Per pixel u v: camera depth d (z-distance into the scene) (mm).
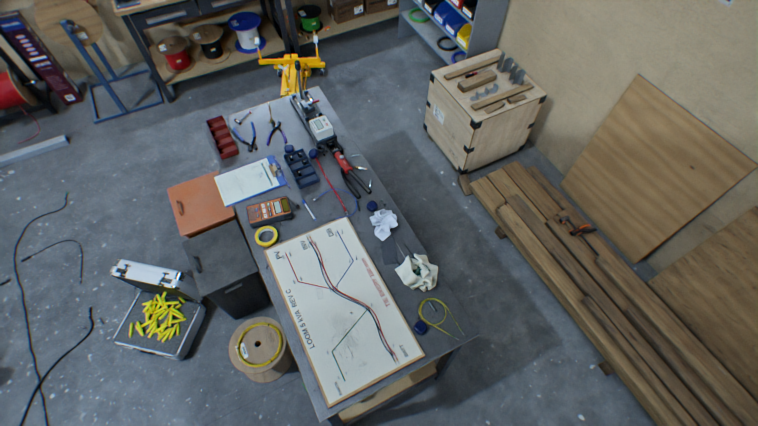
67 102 3786
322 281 1879
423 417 2409
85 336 2648
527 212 2985
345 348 1717
